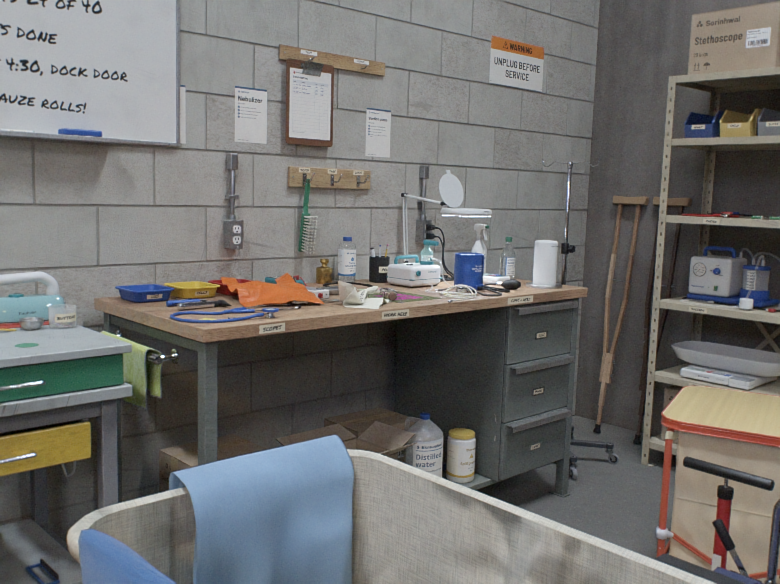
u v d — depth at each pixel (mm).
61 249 2554
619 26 4324
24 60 2405
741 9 3449
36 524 2498
